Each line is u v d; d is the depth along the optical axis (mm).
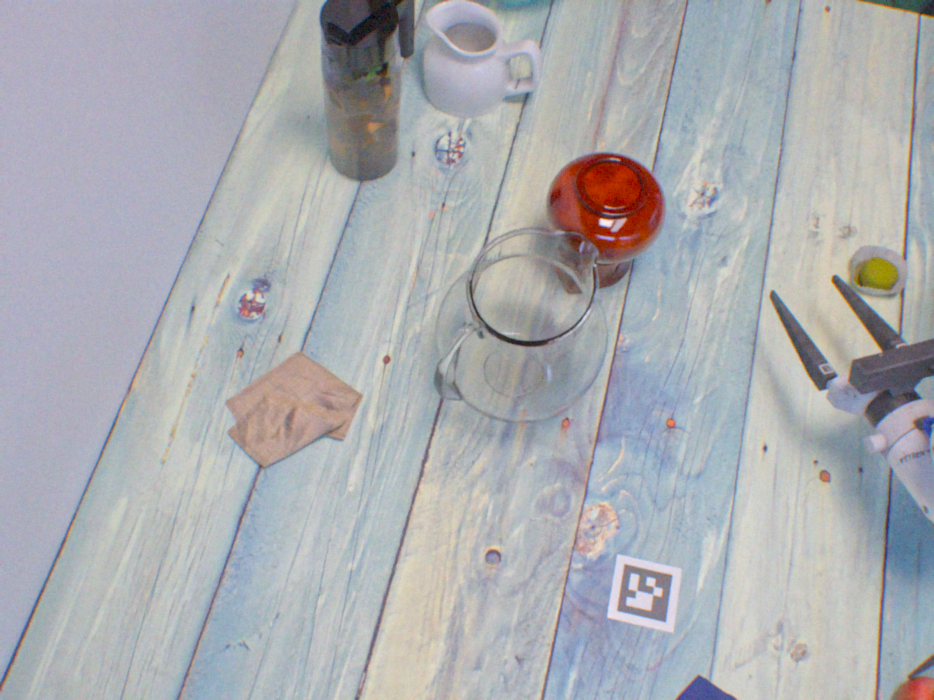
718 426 1287
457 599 1174
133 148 1106
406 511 1214
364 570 1181
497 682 1137
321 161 1422
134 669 1119
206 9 1210
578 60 1529
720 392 1307
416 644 1149
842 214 1438
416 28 1536
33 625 1132
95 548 1173
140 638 1133
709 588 1197
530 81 1444
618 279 1362
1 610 1064
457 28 1463
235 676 1122
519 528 1214
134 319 1225
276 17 1470
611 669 1151
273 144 1429
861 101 1529
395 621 1159
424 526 1208
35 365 1006
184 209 1298
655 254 1390
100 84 996
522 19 1556
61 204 978
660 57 1541
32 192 920
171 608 1149
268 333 1303
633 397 1297
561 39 1544
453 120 1466
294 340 1301
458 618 1164
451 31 1466
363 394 1275
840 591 1206
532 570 1193
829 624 1188
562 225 1248
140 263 1201
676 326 1345
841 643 1179
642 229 1240
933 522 1071
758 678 1157
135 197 1142
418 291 1343
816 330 1355
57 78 914
